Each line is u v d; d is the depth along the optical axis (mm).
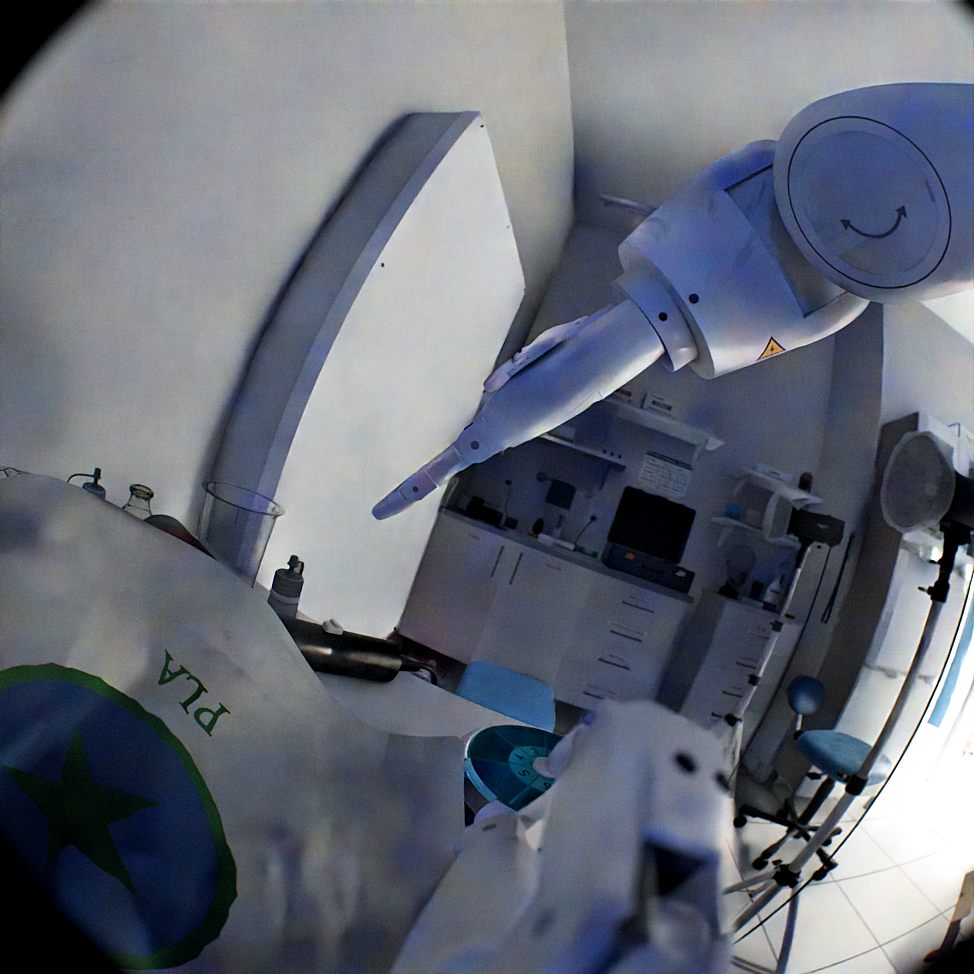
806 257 119
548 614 1806
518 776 181
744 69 937
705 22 773
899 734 1023
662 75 1167
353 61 460
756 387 2274
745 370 2297
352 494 857
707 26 791
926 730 1227
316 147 537
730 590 1943
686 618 2159
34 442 245
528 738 242
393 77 578
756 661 1657
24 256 138
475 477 2427
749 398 2273
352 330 649
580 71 1295
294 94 410
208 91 264
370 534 988
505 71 920
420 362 946
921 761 1183
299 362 630
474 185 819
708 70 1033
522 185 1498
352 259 647
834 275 112
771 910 509
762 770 1412
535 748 216
